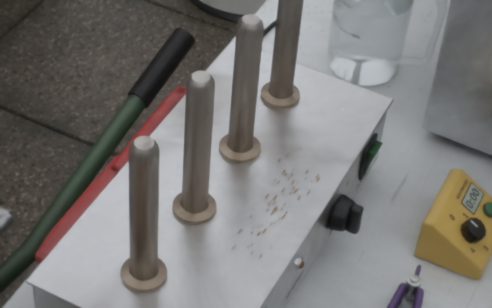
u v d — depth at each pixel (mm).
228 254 1022
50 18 2629
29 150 2301
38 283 981
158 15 2665
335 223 1120
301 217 1062
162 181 1084
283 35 1118
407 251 1179
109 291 980
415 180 1258
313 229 1077
